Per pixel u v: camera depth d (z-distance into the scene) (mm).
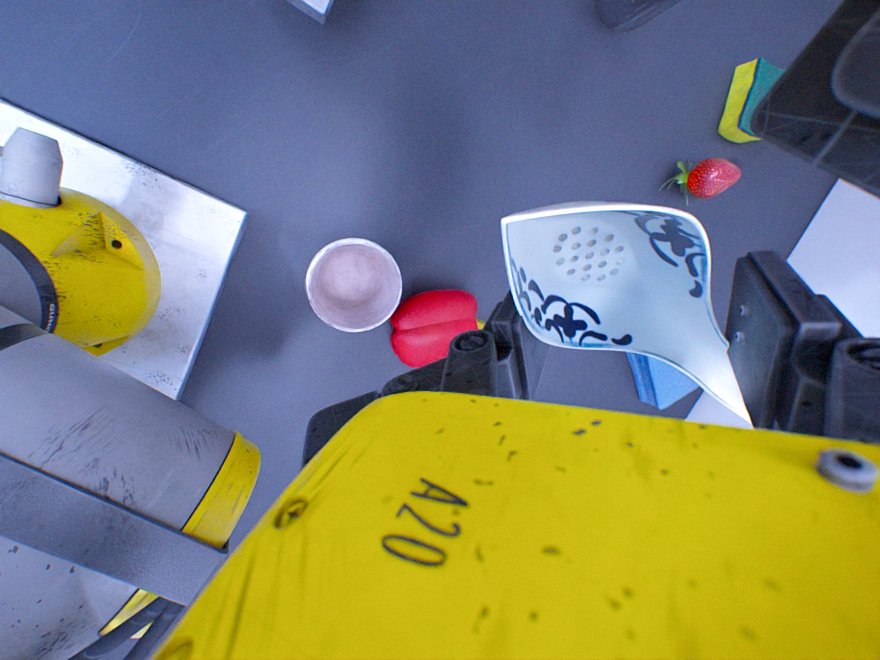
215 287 289
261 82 274
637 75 346
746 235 435
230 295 310
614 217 96
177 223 270
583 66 331
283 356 336
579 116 343
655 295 114
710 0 344
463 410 59
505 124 328
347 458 56
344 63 284
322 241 317
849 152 51
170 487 143
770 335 71
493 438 51
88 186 251
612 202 79
